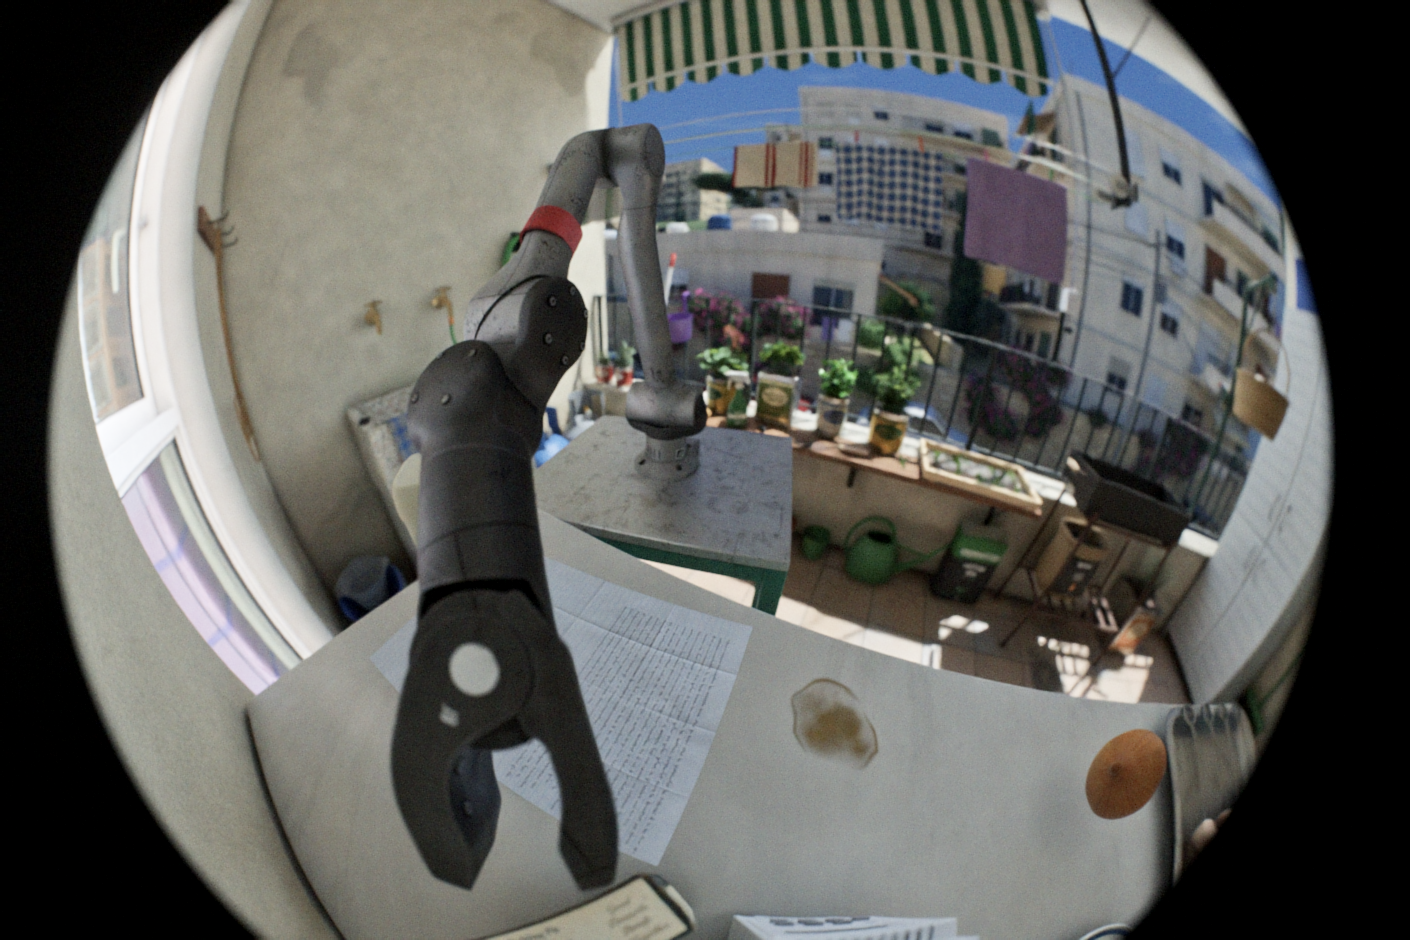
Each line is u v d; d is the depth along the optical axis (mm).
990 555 1111
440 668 94
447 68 673
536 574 147
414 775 68
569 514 470
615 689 239
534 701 99
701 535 441
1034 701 176
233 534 370
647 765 186
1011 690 195
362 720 161
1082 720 136
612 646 275
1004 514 1150
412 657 92
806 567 1520
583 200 223
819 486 1577
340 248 724
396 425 794
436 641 98
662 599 325
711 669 259
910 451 1325
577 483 540
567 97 1215
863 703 221
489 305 196
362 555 1066
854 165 931
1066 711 152
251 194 328
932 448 1320
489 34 694
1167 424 613
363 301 880
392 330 1023
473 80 798
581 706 104
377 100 538
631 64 1209
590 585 336
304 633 544
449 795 70
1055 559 903
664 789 171
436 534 129
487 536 135
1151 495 648
